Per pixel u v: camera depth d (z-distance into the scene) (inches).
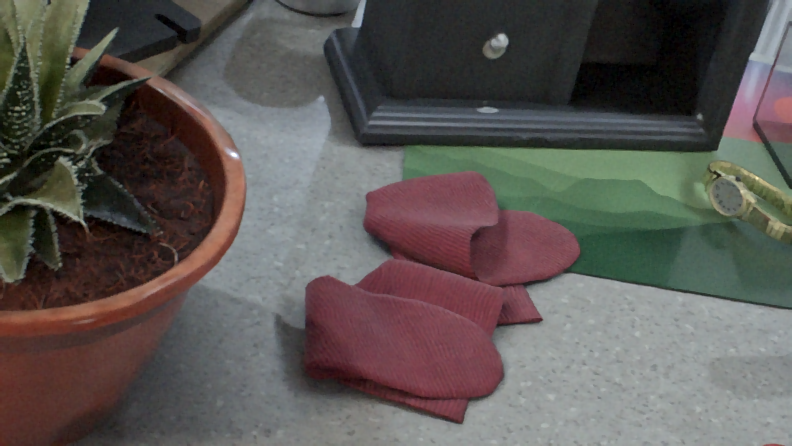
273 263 27.25
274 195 29.08
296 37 34.72
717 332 29.73
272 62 33.41
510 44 32.49
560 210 31.66
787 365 29.48
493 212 29.86
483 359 26.35
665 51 36.71
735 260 32.05
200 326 25.10
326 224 28.81
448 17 31.39
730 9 33.90
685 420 27.08
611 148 34.42
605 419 26.43
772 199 34.44
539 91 33.59
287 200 29.08
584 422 26.19
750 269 31.92
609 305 29.41
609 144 34.29
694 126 35.29
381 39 32.76
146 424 22.67
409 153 31.76
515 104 33.39
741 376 28.72
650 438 26.35
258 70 32.93
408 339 26.01
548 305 28.81
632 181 33.56
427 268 27.70
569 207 31.86
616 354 28.14
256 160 29.91
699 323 29.81
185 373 23.98
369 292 26.69
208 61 32.60
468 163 32.14
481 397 25.91
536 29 32.52
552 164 33.15
